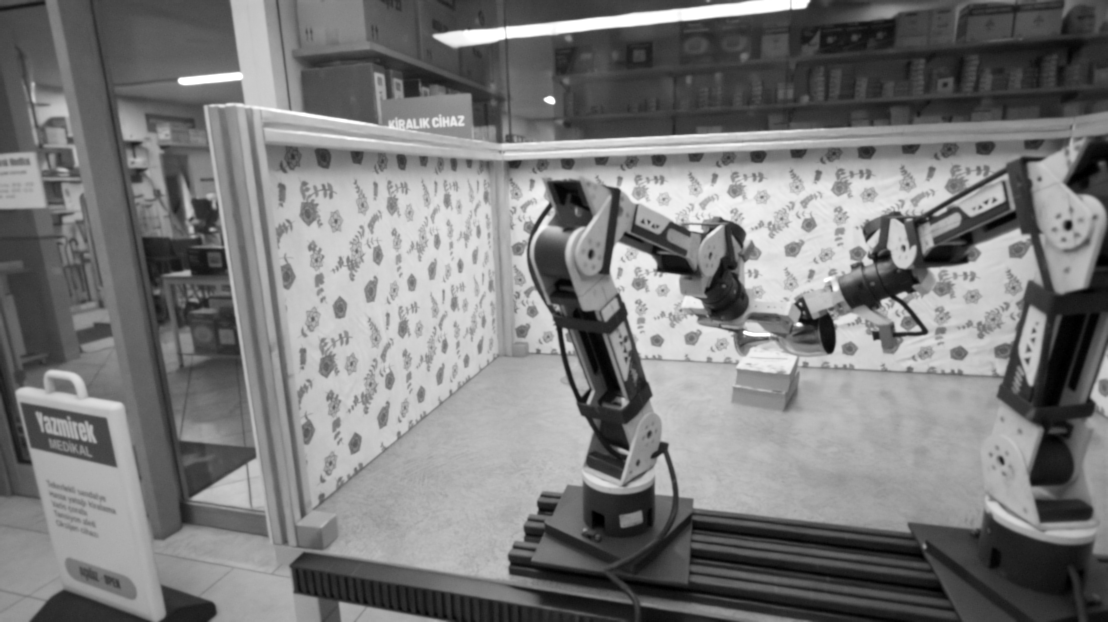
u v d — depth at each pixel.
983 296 1.351
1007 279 1.331
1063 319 0.604
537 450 1.074
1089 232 0.528
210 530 2.384
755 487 0.925
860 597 0.641
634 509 0.713
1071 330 0.607
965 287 1.357
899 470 0.964
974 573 0.637
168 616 1.748
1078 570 0.604
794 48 4.578
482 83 2.723
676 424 1.170
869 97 4.233
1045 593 0.604
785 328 0.854
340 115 1.896
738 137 1.377
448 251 1.327
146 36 4.774
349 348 0.972
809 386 1.358
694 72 4.665
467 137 1.753
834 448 1.048
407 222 1.145
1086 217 0.529
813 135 1.334
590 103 5.085
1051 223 0.565
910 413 1.190
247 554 2.219
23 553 2.267
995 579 0.627
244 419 3.532
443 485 0.959
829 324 0.960
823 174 1.382
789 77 4.632
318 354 0.895
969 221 0.673
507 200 1.585
